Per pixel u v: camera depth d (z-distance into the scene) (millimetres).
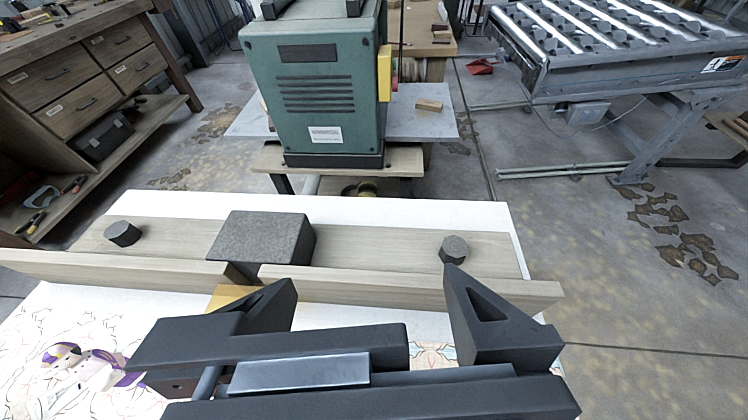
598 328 1107
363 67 520
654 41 1123
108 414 300
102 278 368
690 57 1086
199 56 3074
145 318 370
